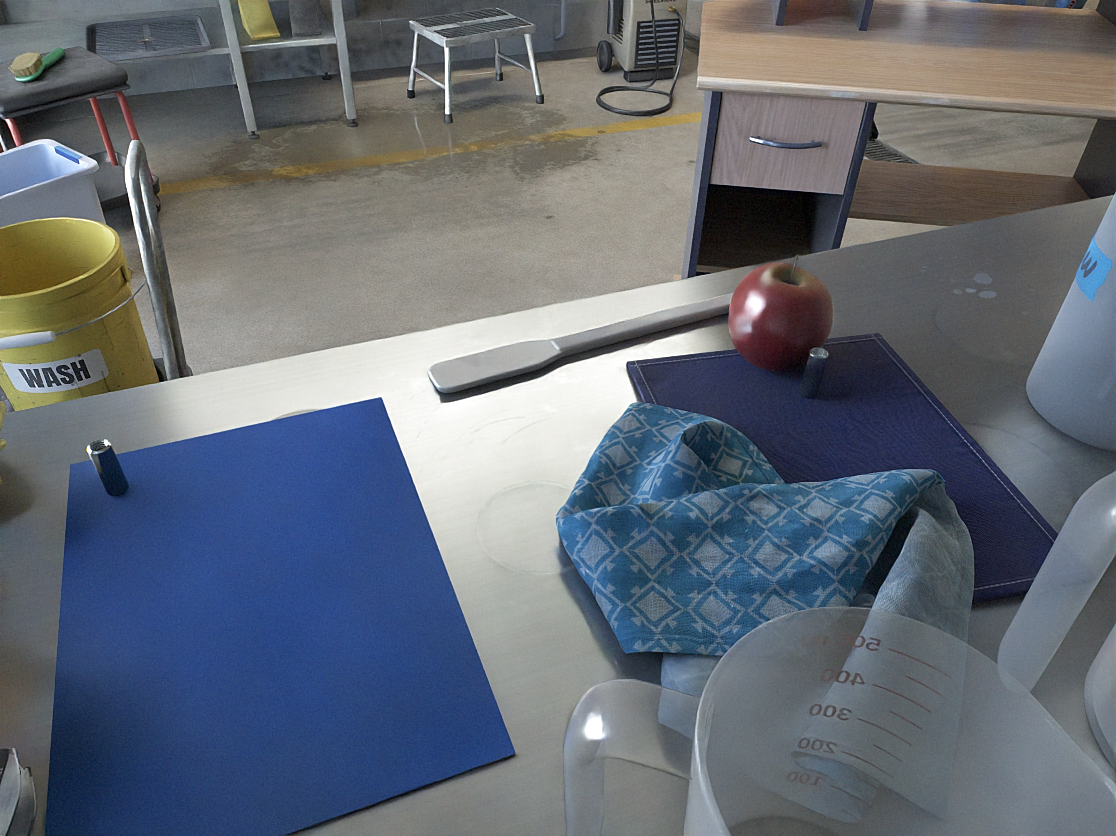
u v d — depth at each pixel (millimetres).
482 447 461
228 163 2929
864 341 538
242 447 456
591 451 460
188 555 397
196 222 2585
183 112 3299
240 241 2496
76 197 2090
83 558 394
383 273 2364
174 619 368
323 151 3021
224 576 387
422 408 486
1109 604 384
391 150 3036
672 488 406
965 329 559
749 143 1511
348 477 439
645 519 382
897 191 1835
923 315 571
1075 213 697
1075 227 677
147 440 461
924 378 516
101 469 413
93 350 1515
